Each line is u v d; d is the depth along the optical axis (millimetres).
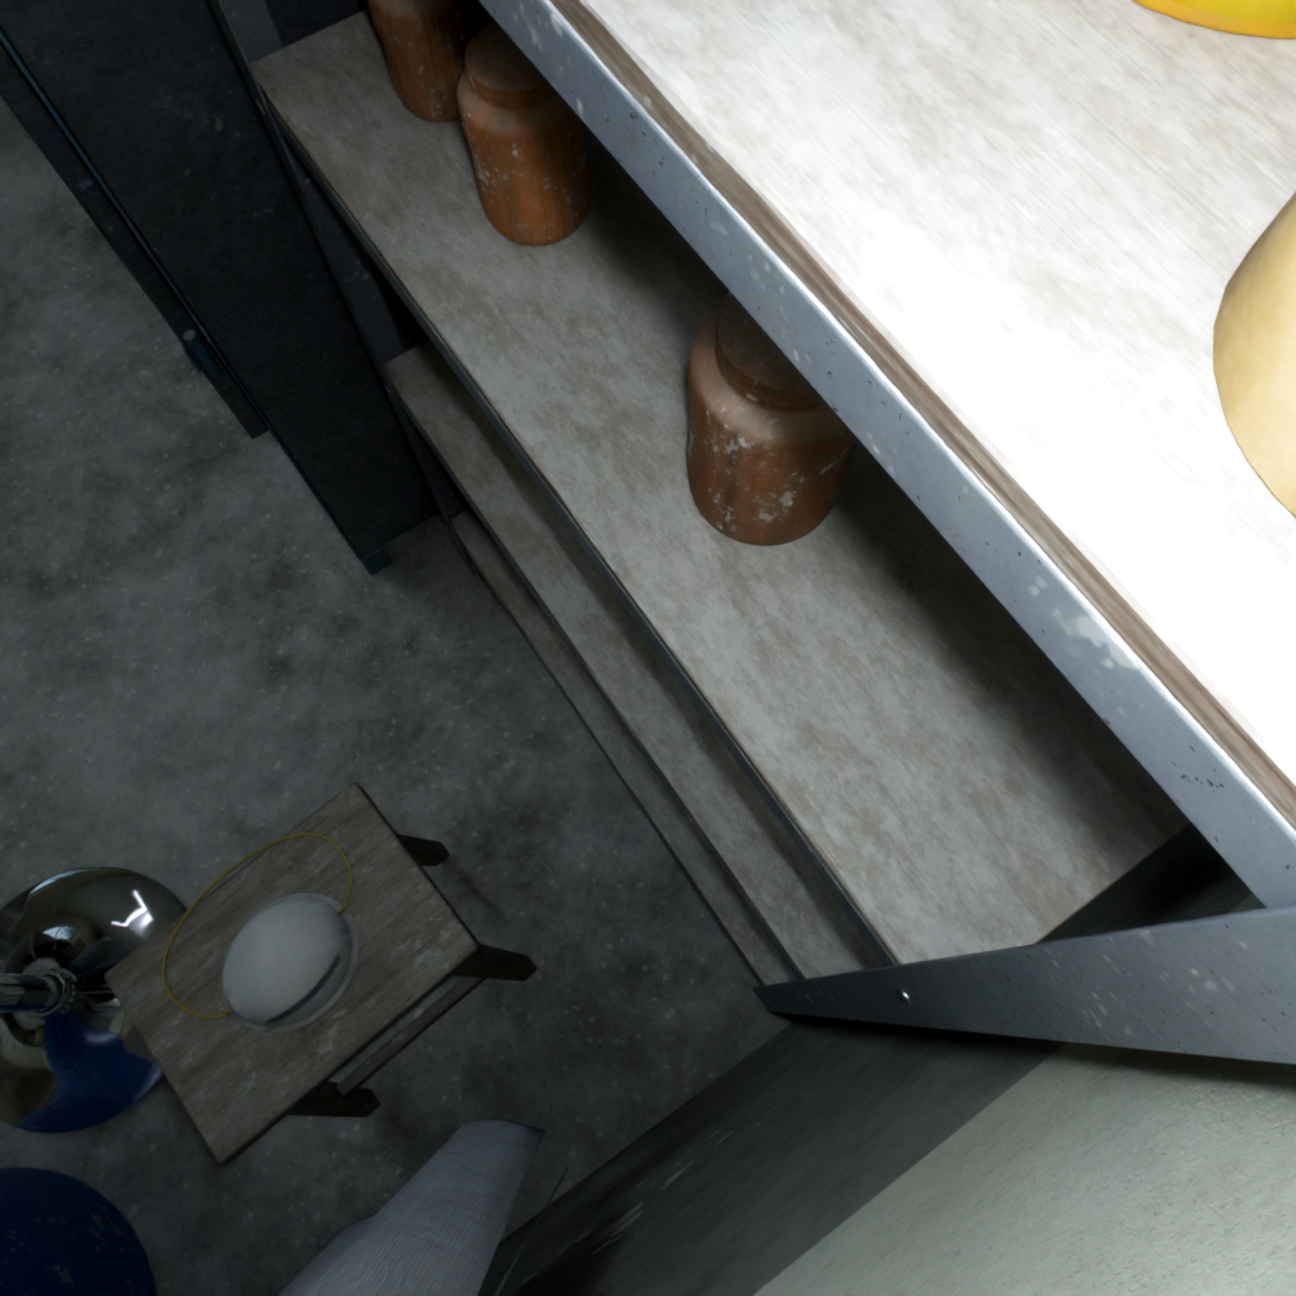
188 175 872
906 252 221
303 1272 730
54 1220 1170
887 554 613
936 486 229
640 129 258
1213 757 196
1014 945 534
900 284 218
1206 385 208
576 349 667
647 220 703
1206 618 191
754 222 235
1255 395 194
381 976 960
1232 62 239
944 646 592
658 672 989
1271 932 206
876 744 572
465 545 1460
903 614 599
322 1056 936
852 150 231
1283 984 213
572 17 258
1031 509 203
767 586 606
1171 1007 267
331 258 917
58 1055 1325
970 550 232
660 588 607
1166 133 232
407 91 707
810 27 244
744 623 598
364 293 1017
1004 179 228
